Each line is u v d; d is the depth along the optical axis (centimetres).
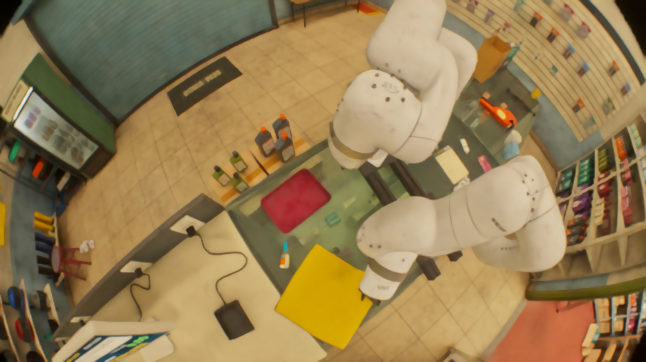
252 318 59.5
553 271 115.9
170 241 61.4
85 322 50.8
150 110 207.6
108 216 163.8
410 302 142.4
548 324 117.8
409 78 22.1
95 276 141.4
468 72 28.6
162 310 58.6
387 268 36.1
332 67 218.9
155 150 187.4
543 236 17.3
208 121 196.4
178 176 177.0
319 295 62.0
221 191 132.3
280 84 210.2
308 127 191.1
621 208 41.1
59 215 159.3
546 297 107.6
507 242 30.2
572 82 97.7
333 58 224.7
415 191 68.4
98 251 150.8
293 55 227.4
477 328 130.3
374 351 130.7
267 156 139.9
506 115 82.5
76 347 18.3
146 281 61.7
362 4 284.8
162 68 196.2
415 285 146.5
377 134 21.5
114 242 155.1
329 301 61.3
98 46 108.8
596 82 63.4
